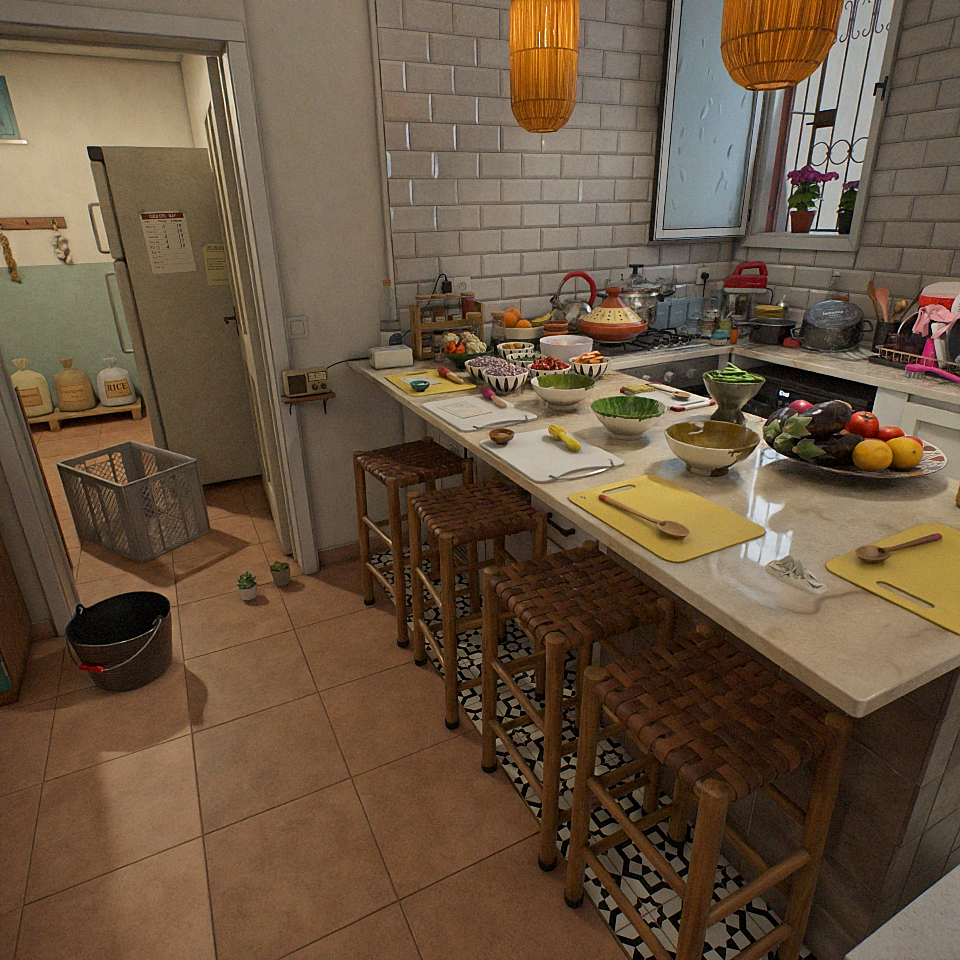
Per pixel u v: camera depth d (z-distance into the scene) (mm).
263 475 3601
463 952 1414
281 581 2812
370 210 2543
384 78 2374
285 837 1684
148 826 1723
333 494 2886
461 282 2778
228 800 1795
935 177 2492
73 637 2211
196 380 3564
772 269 3218
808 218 3132
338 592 2769
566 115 1911
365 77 2375
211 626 2557
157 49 2148
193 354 3512
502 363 2288
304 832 1697
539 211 2834
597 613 1440
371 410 2832
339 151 2420
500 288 2880
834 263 2923
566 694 2159
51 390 5164
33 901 1540
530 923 1469
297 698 2168
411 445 2526
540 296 2990
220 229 3367
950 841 1270
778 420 1496
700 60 2855
